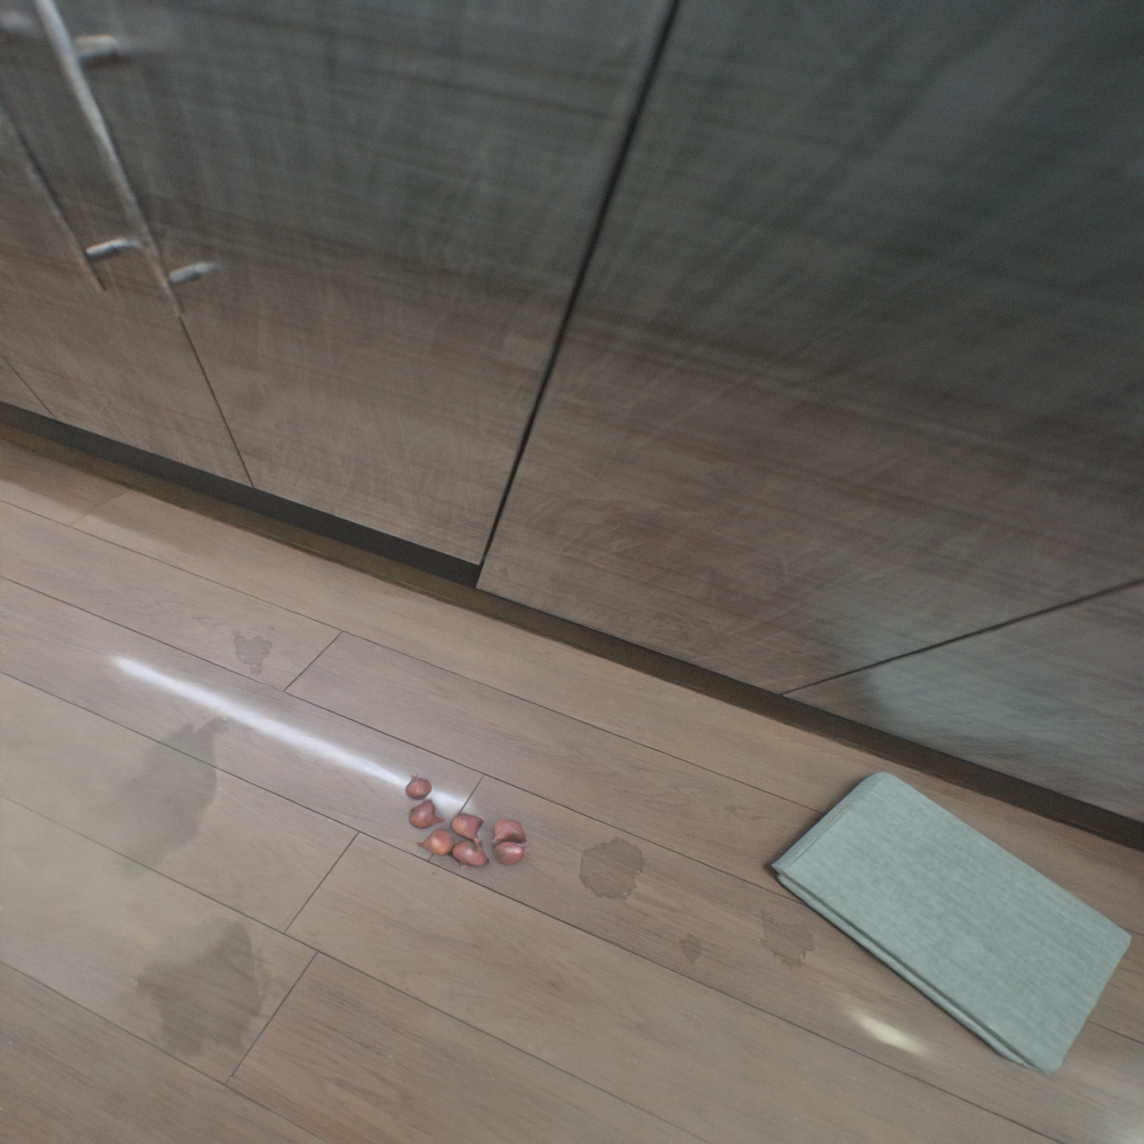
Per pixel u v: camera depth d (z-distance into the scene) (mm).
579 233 226
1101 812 554
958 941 435
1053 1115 404
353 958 428
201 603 621
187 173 271
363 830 486
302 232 276
